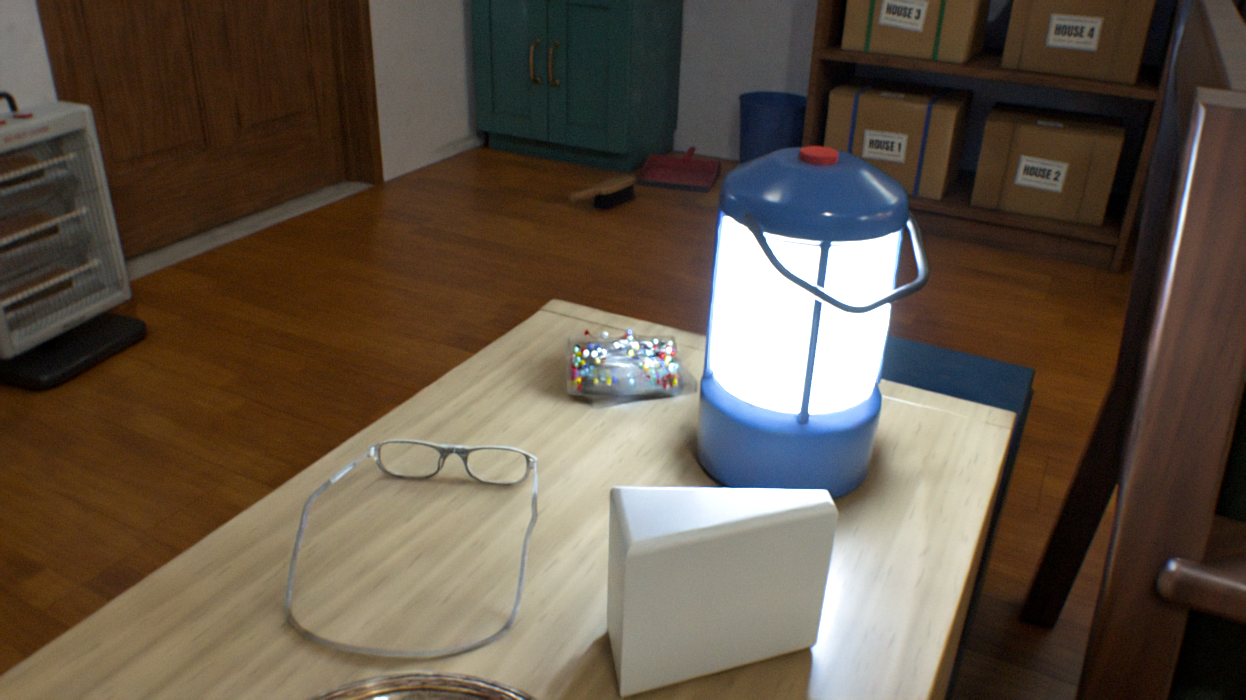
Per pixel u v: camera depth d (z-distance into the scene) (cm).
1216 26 70.2
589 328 66.6
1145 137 242.2
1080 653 130.5
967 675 126.5
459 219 280.9
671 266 252.7
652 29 313.9
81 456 166.2
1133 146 283.6
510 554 44.7
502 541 45.6
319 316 219.7
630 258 257.0
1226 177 45.1
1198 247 46.9
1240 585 51.9
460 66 332.9
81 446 169.0
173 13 240.1
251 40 264.0
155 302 224.1
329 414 181.4
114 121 232.8
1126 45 240.2
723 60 332.9
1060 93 287.3
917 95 279.0
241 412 181.1
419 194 300.7
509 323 219.1
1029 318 229.8
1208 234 46.4
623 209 292.9
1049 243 264.9
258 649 38.8
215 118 259.2
